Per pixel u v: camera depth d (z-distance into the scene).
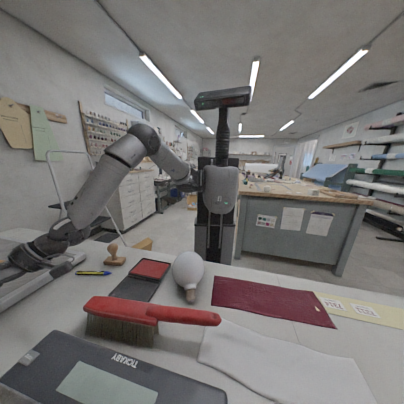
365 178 3.215
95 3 1.155
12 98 1.326
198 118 4.100
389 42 1.422
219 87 2.413
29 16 1.284
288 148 8.514
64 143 1.752
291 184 2.139
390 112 2.806
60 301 0.351
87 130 1.935
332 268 1.613
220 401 0.183
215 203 0.638
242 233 1.681
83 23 1.333
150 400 0.182
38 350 0.225
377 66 1.771
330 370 0.248
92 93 2.021
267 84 2.268
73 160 1.864
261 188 1.730
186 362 0.253
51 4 1.175
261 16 1.212
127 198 2.224
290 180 2.628
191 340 0.284
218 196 0.631
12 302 0.333
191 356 0.261
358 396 0.221
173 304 0.353
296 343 0.285
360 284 1.476
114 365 0.212
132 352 0.264
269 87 2.357
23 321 0.307
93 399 0.181
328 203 1.421
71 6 1.185
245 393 0.222
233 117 4.045
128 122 2.712
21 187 1.434
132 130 0.368
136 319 0.267
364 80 2.071
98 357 0.220
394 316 0.342
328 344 0.286
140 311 0.276
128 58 1.784
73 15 1.260
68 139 1.789
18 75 1.349
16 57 1.327
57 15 1.266
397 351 0.278
